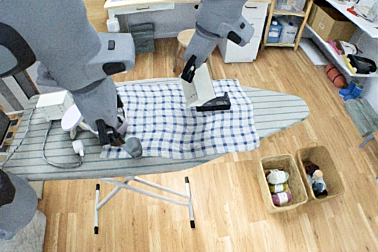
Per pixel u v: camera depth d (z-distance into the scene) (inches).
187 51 19.80
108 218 52.58
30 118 27.18
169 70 86.25
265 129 26.67
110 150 24.58
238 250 48.55
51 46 8.63
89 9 68.79
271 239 49.85
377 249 46.26
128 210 54.14
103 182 58.45
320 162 59.39
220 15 15.62
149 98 29.41
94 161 23.75
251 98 29.72
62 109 25.63
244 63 89.91
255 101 29.40
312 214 53.16
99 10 69.99
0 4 6.56
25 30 7.56
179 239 50.21
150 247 48.81
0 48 7.49
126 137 25.69
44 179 22.39
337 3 67.92
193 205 55.42
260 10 69.75
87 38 9.92
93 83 12.58
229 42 80.22
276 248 48.42
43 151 24.05
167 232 51.17
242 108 28.55
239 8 15.44
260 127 26.84
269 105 29.04
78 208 53.58
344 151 64.91
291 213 53.67
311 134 68.90
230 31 16.66
